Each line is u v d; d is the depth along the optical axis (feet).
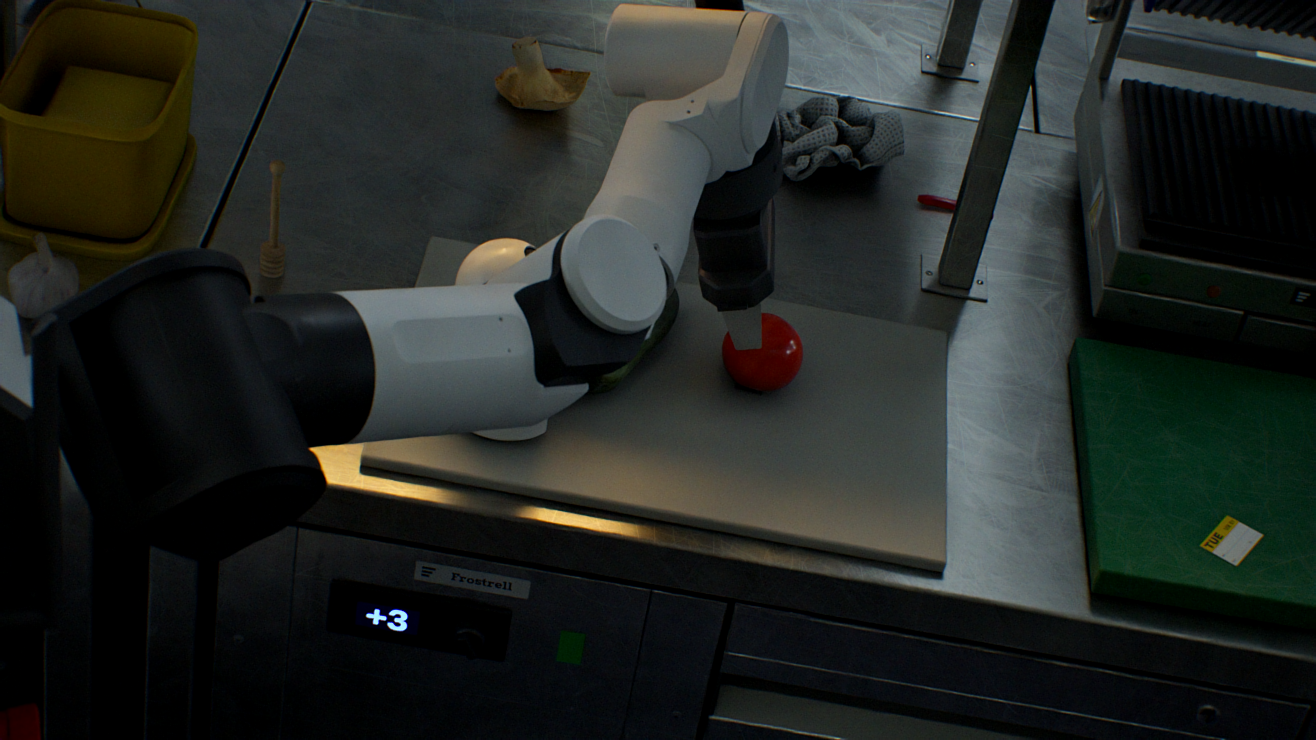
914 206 7.200
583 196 6.960
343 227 6.648
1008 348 6.691
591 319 4.769
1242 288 6.607
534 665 6.200
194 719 6.494
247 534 4.310
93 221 6.346
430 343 4.541
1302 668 5.875
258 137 6.936
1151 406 6.424
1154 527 6.016
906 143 7.483
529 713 6.309
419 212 6.764
